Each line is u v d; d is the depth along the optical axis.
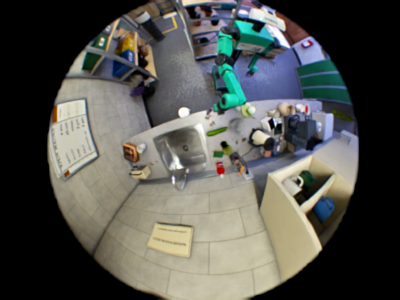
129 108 1.056
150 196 0.764
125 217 0.489
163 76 1.318
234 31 0.209
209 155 0.889
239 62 1.156
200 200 0.630
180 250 0.274
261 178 0.643
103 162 0.575
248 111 0.626
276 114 0.651
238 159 0.708
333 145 0.167
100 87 0.458
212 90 1.423
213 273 0.138
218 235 0.348
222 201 0.572
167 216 0.527
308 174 0.236
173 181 0.592
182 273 0.140
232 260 0.190
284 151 0.821
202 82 1.371
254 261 0.145
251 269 0.108
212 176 0.875
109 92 0.629
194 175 0.947
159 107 1.558
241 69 1.215
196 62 1.211
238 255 0.208
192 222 0.462
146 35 0.748
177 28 0.769
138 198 0.747
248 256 0.184
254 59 0.548
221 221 0.429
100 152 0.555
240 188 0.632
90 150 0.422
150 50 0.958
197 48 0.968
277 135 0.774
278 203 0.221
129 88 1.011
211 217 0.473
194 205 0.595
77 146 0.265
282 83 1.188
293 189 0.226
